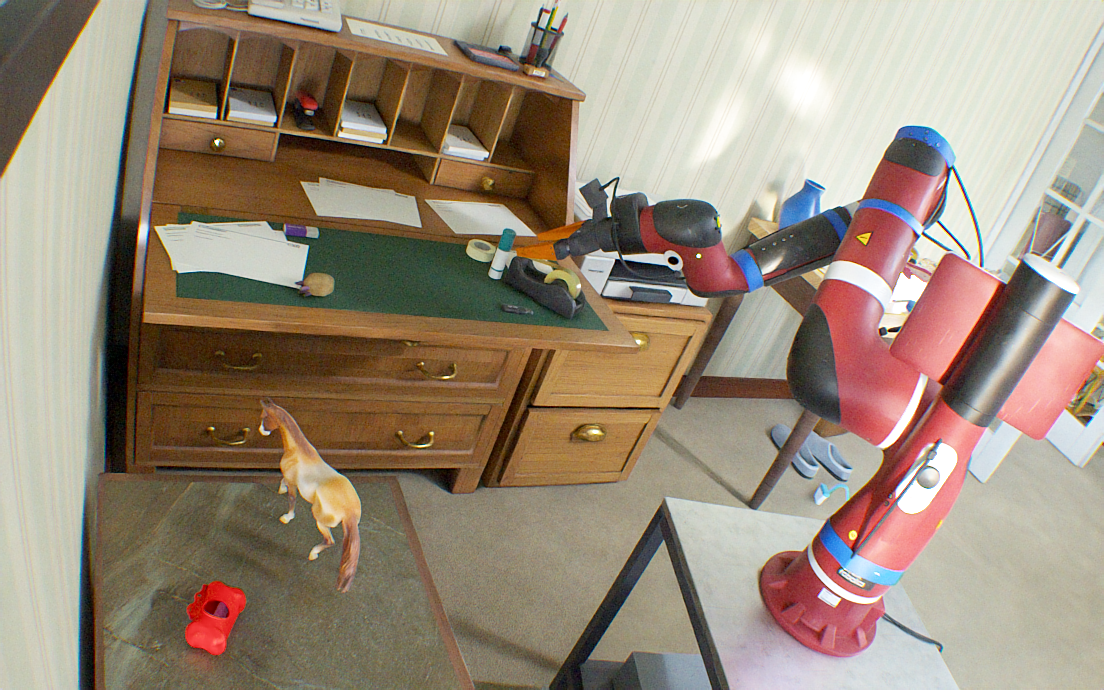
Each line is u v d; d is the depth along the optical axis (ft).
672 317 6.373
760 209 8.147
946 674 3.475
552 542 6.542
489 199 5.841
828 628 3.404
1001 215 10.002
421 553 3.265
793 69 7.210
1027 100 8.872
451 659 2.849
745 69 7.005
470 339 4.120
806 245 4.254
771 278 4.364
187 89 4.871
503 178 5.896
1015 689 6.671
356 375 5.487
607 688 4.531
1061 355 2.845
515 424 6.400
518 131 6.288
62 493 1.937
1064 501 10.833
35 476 1.371
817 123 7.739
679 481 7.924
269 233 4.247
